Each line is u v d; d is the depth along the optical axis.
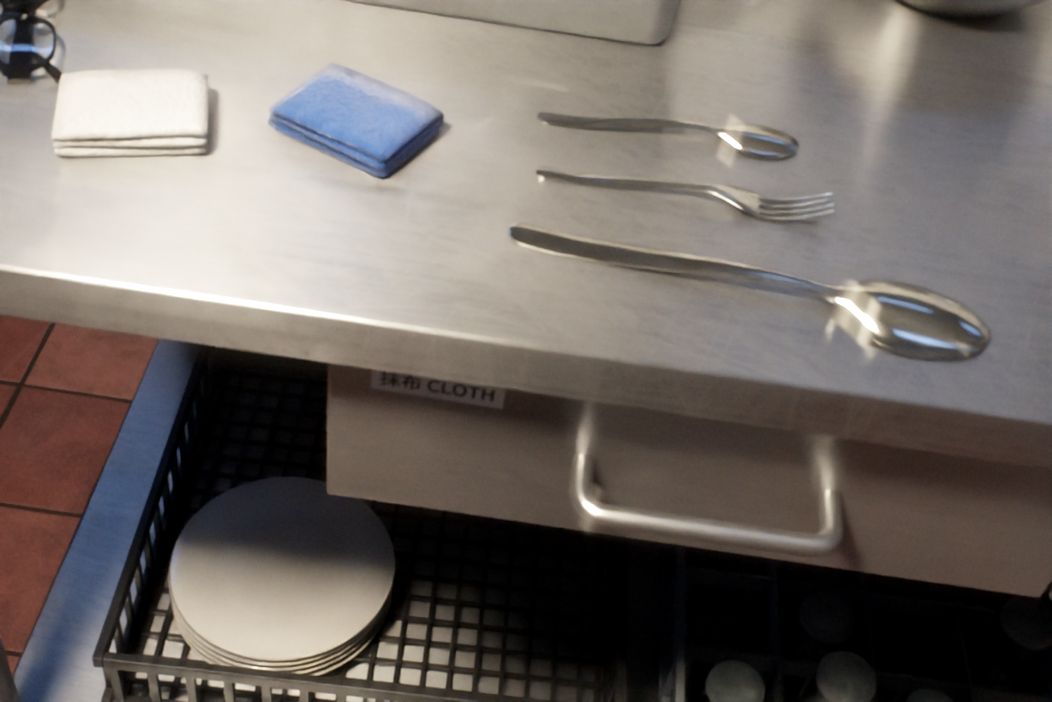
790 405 0.751
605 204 0.840
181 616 1.287
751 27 1.023
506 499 0.869
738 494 0.843
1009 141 0.945
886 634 1.404
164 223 0.779
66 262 0.746
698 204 0.850
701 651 1.291
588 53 0.969
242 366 1.601
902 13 1.066
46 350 1.870
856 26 1.042
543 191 0.842
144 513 1.319
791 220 0.843
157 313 0.750
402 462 0.854
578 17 0.969
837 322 0.782
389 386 0.804
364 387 0.808
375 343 0.749
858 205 0.869
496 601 1.408
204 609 1.287
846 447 0.802
